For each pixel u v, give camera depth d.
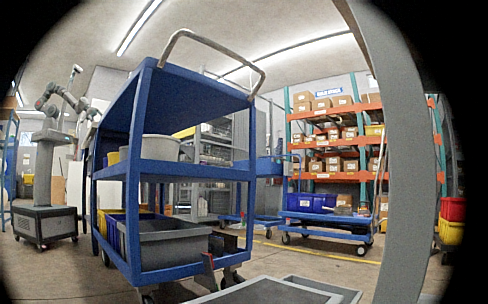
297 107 3.407
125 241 0.677
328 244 1.822
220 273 1.174
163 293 0.869
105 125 1.064
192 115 0.990
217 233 0.972
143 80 0.522
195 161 2.464
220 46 0.578
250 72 3.772
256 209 3.379
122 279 0.951
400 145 0.120
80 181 2.528
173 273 0.614
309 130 4.186
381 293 0.125
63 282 0.751
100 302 0.682
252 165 0.845
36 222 1.010
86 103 1.307
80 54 2.750
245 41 3.006
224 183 2.901
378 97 2.292
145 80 0.526
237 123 3.039
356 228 1.536
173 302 0.797
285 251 1.648
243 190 3.160
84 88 4.211
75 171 2.504
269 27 2.553
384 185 3.112
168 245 0.653
